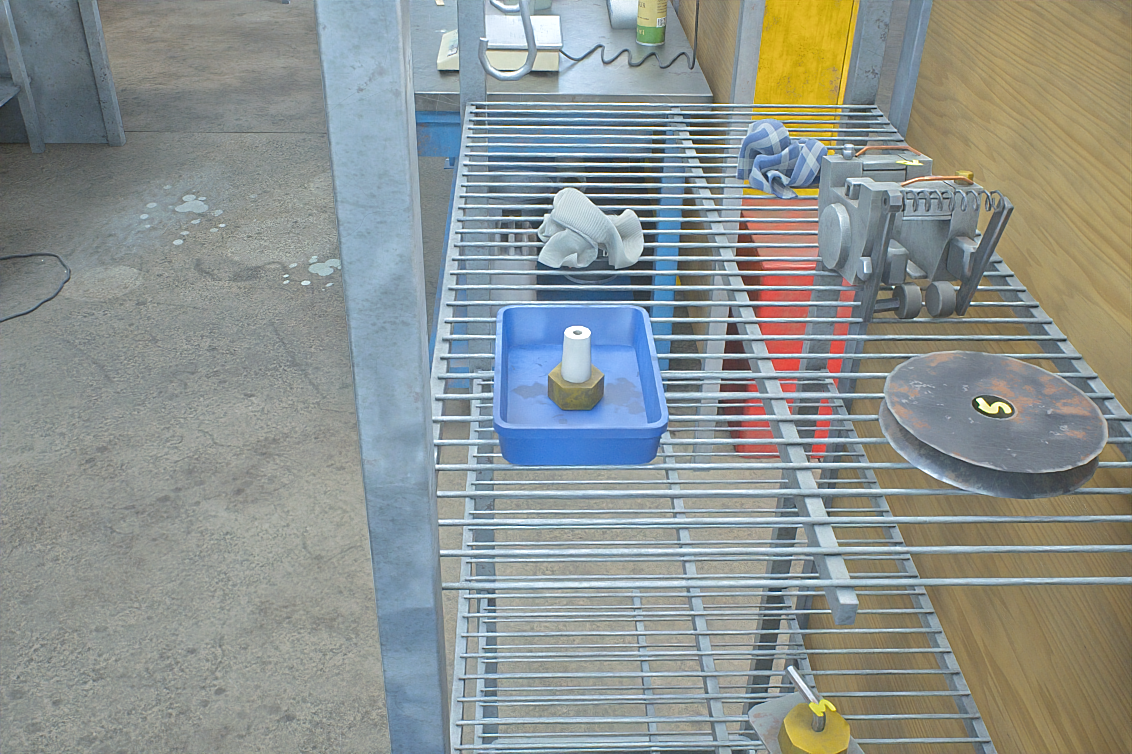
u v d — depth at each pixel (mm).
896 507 1207
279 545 2339
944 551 566
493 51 2219
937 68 1087
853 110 1172
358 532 2379
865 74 1151
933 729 1099
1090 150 794
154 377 2881
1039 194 873
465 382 2572
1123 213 751
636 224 859
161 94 4785
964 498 1021
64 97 4178
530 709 1982
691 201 2671
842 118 1195
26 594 2201
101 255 3470
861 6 1127
